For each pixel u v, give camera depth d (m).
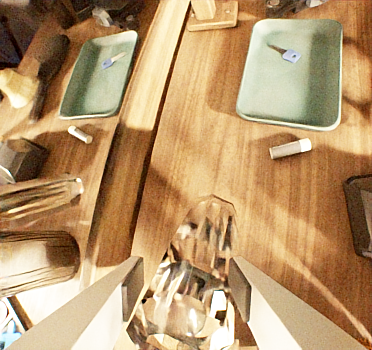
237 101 0.276
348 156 0.237
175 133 0.317
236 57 0.323
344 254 0.211
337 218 0.224
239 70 0.314
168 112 0.331
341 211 0.224
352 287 0.200
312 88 0.268
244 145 0.281
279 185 0.254
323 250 0.219
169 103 0.335
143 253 0.282
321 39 0.283
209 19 0.344
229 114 0.299
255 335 0.060
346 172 0.233
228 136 0.291
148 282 0.269
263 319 0.055
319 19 0.274
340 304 0.199
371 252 0.187
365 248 0.181
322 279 0.211
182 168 0.299
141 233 0.291
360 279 0.199
